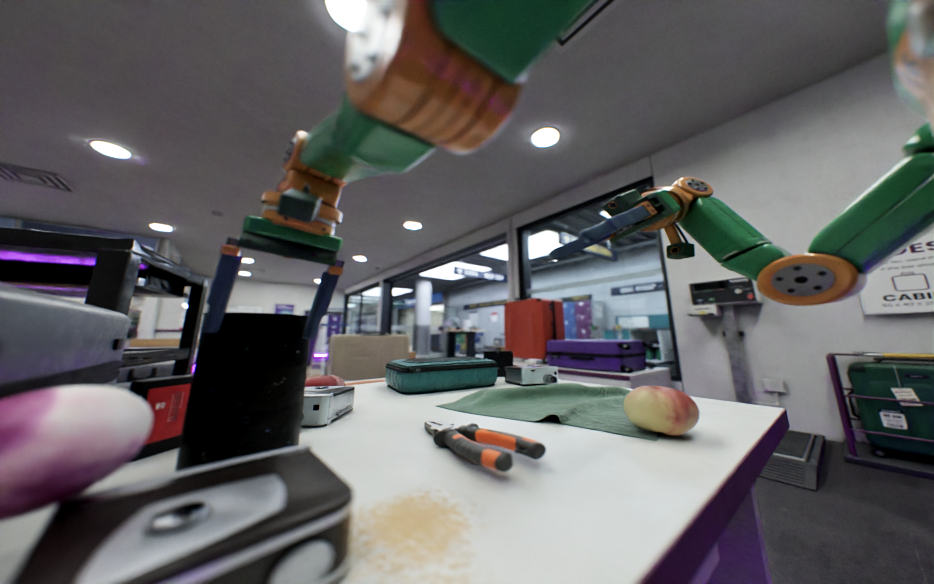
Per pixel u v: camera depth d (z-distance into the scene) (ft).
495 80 0.466
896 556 2.424
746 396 5.805
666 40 4.942
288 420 1.010
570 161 8.349
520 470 0.921
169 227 13.142
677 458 1.005
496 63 0.431
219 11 4.470
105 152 7.778
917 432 3.934
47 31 4.749
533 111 6.487
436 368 2.226
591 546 0.587
